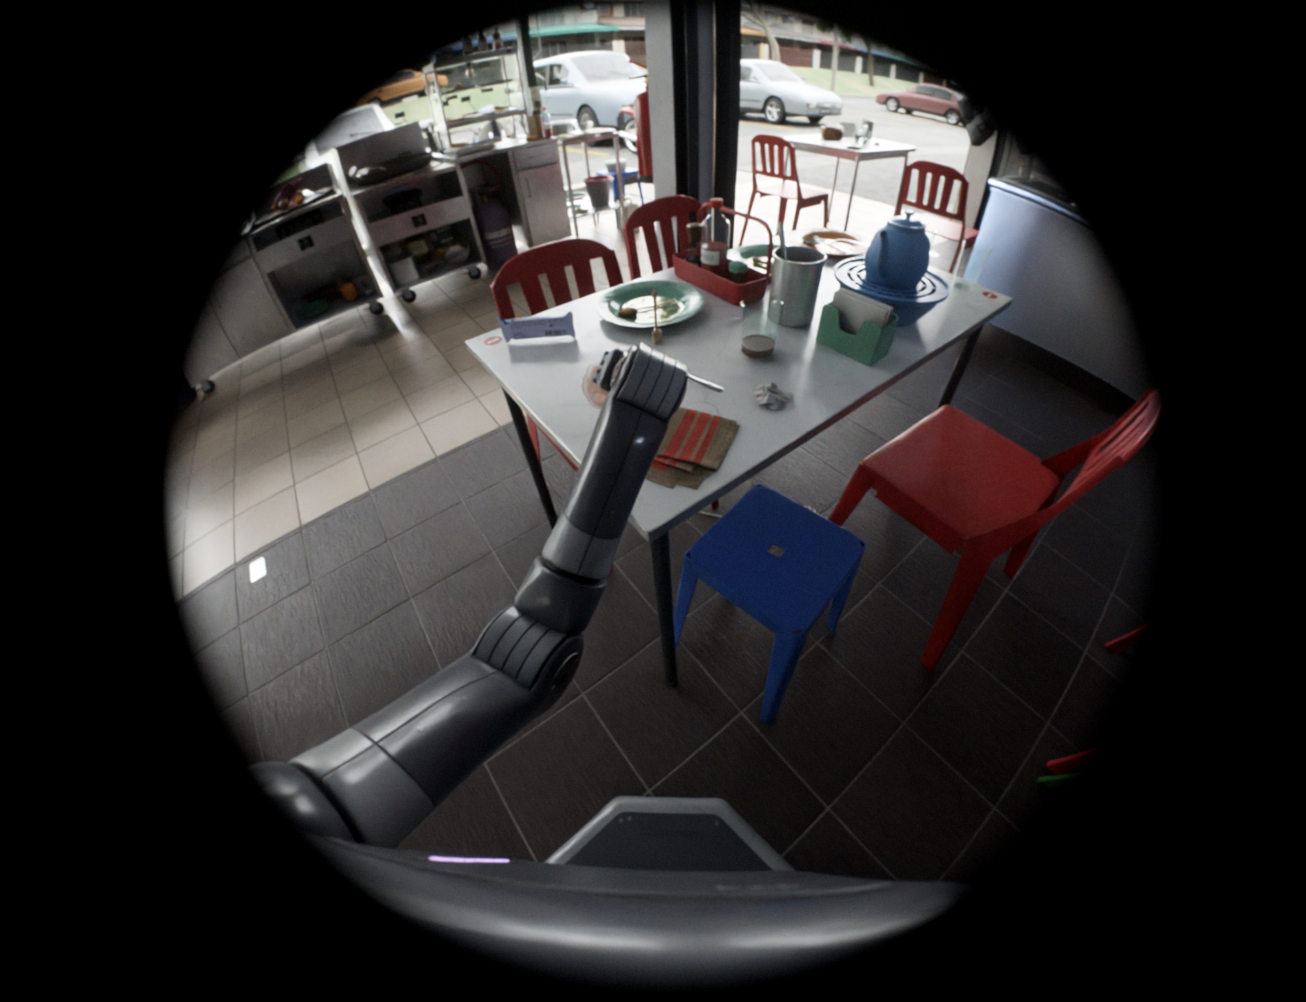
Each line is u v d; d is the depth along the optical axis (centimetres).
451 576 141.9
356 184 259.6
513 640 40.2
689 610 130.6
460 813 95.7
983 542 88.0
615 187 357.3
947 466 106.7
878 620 125.7
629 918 10.9
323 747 24.7
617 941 10.0
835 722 107.5
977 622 122.9
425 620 131.1
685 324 95.2
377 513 161.9
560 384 81.4
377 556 148.0
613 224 391.1
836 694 112.3
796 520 95.4
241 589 139.2
